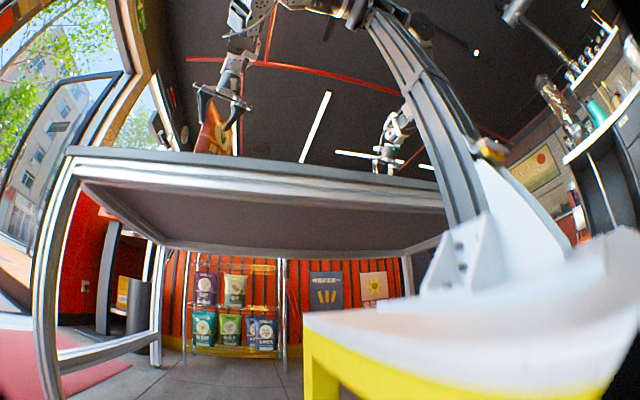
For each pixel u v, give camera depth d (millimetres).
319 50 2290
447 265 190
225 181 449
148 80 1784
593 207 422
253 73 2562
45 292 209
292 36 2119
